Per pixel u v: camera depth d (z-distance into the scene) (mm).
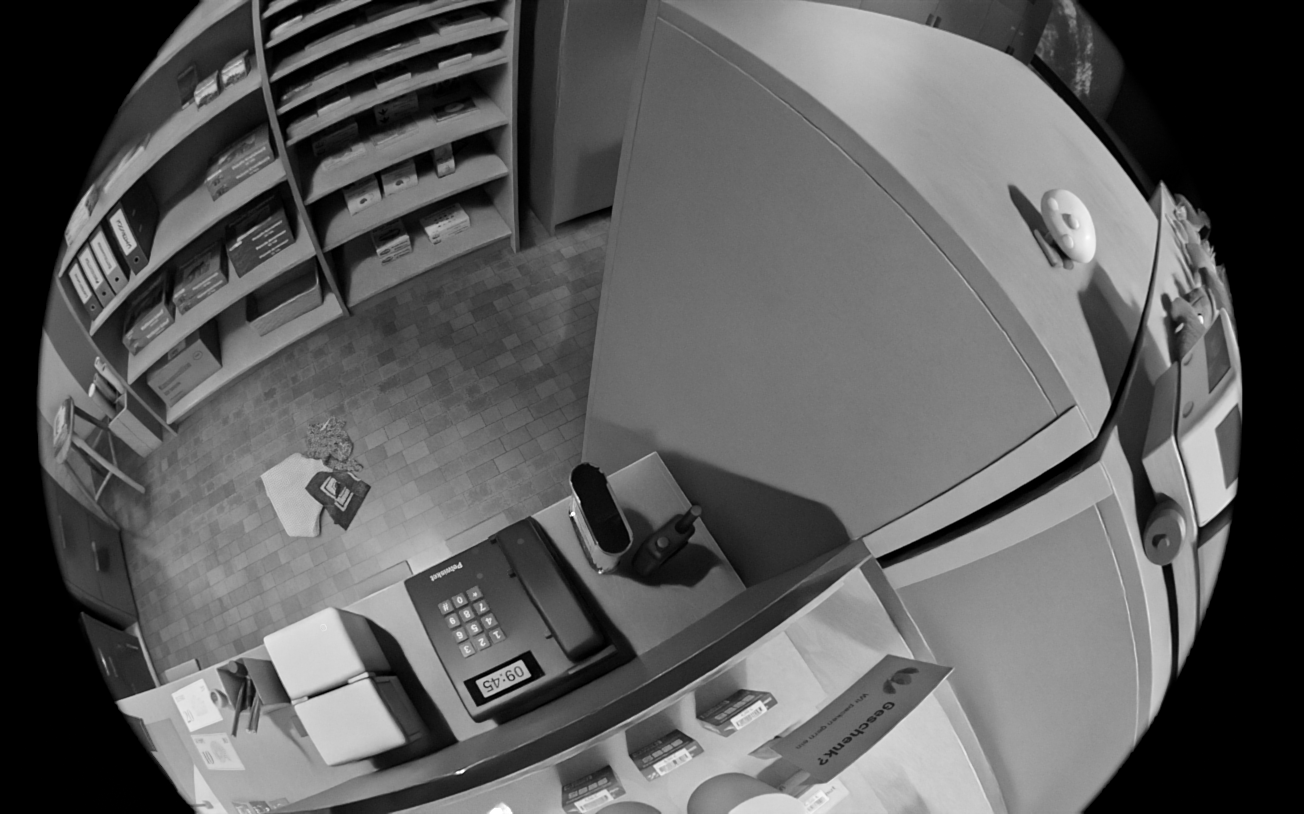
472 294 1963
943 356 292
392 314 1886
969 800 327
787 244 376
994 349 253
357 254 1868
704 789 295
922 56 385
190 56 651
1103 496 197
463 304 1940
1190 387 149
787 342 431
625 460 974
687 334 573
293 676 444
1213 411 109
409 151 1393
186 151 988
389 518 1575
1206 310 293
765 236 393
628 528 563
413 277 1903
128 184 642
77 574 681
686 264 510
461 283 1979
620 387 827
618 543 554
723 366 538
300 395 1698
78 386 1136
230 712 470
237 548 1416
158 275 1266
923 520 364
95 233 629
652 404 745
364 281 1818
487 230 1979
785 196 352
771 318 435
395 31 1117
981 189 272
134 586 1186
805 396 441
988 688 331
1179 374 179
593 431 1076
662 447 785
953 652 367
